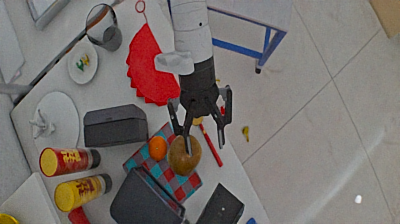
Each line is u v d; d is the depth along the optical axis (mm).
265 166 1692
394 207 1670
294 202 1678
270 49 1361
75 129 898
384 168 1688
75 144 896
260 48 1737
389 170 1687
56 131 889
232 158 901
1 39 947
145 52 911
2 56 947
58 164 605
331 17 1751
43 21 955
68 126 895
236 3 1125
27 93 932
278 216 1673
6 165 776
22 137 905
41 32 980
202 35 598
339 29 1746
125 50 923
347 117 1710
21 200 537
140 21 929
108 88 915
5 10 970
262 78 1725
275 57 1733
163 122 908
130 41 925
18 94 893
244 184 896
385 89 1721
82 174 898
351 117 1710
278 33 1180
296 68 1729
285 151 1698
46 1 981
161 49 923
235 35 1742
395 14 1573
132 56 905
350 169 1689
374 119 1709
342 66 1730
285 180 1687
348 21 1750
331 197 1679
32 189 539
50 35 979
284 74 1727
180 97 655
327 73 1727
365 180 1684
